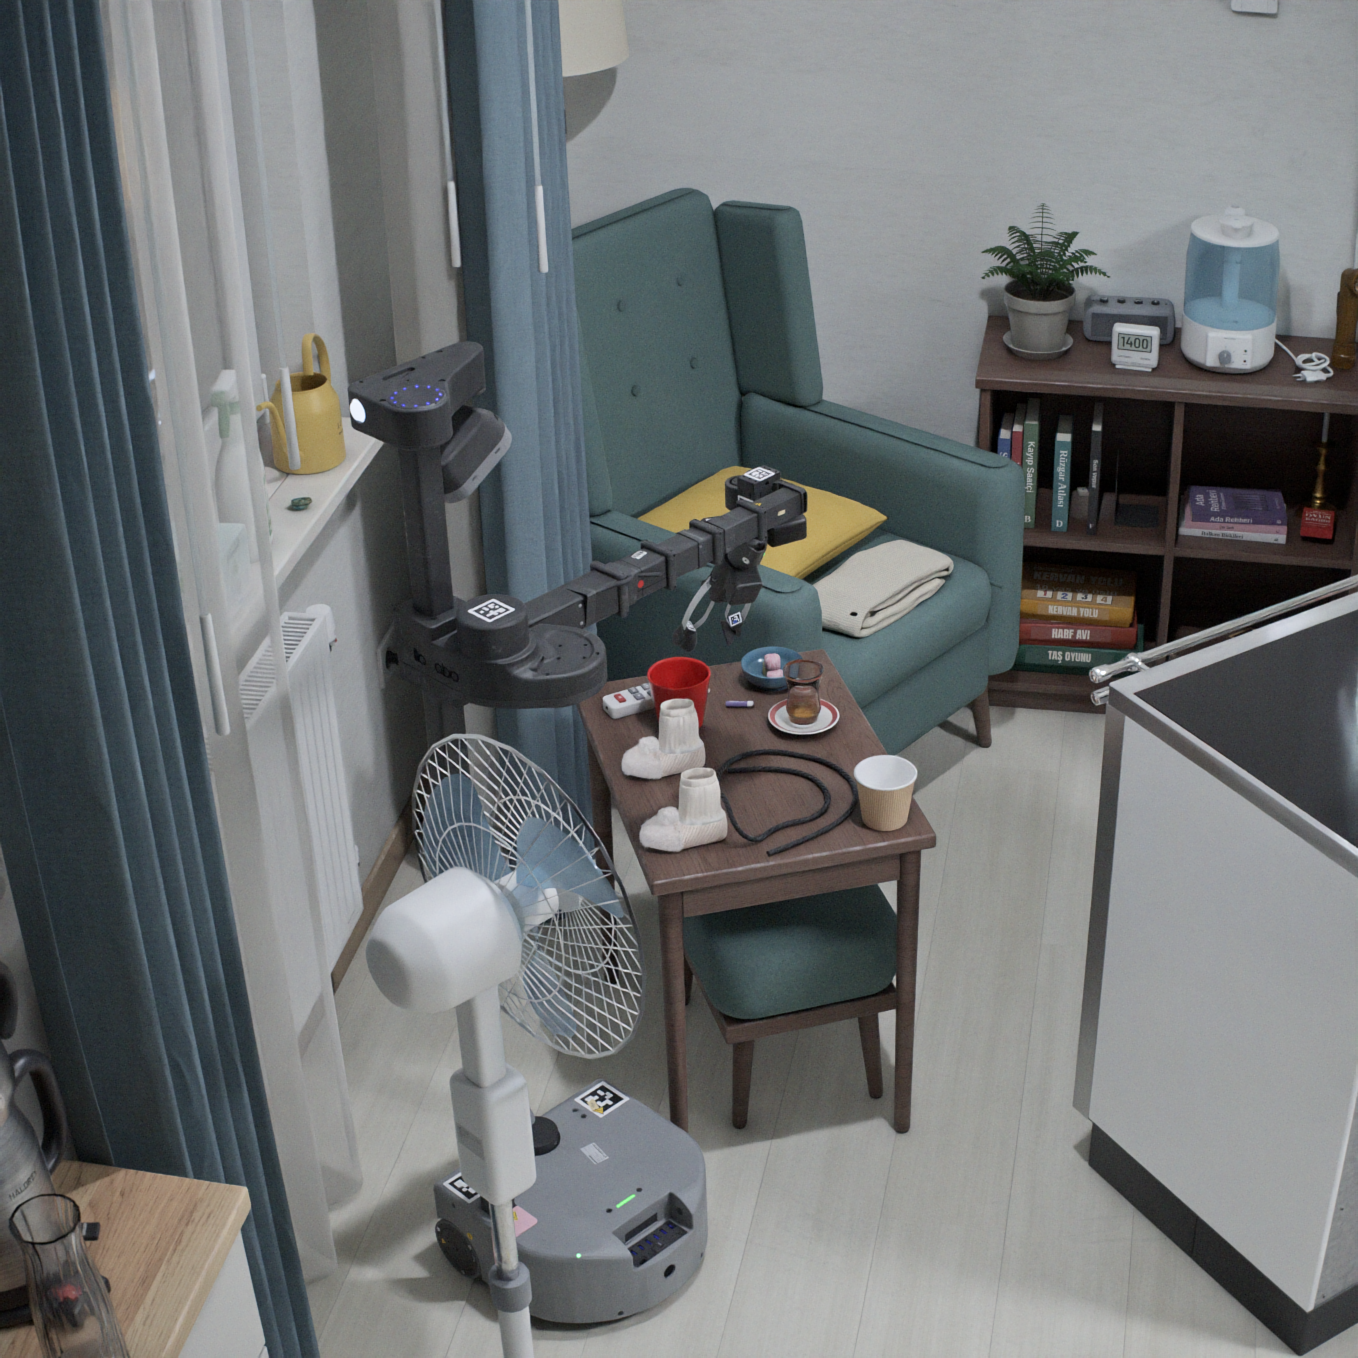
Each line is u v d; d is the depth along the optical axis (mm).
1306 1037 2893
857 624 4002
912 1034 3464
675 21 4341
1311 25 4089
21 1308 2089
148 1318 2104
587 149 4517
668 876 3192
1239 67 4162
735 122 4427
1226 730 2960
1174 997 3140
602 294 4231
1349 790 2827
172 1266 2165
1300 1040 2906
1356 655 3116
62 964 2208
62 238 1929
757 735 3501
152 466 2170
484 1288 3302
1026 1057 3713
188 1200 2247
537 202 3391
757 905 3515
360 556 3931
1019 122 4312
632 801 3357
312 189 3540
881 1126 3584
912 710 4174
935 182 4411
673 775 3413
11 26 1776
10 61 1792
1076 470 4650
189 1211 2233
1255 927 2929
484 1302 3277
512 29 3256
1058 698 4622
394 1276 3327
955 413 4662
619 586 2846
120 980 2214
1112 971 3262
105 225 2038
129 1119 2312
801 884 3270
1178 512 4507
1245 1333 3154
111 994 2224
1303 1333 3082
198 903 2371
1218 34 4138
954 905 4082
